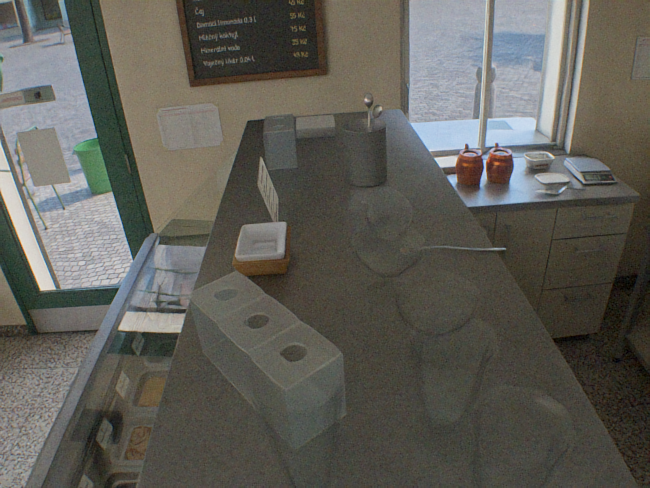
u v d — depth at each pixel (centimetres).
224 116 224.5
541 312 232.1
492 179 215.6
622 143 239.5
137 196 243.6
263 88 218.9
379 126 115.9
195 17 200.6
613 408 210.8
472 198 204.0
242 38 206.3
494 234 208.2
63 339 281.0
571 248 213.8
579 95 226.0
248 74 214.3
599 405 213.4
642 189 253.9
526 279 221.3
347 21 205.8
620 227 209.5
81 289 271.4
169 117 223.0
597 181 208.1
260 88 218.8
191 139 229.0
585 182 208.2
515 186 211.8
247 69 213.2
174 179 239.0
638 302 214.9
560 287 224.9
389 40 210.6
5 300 271.3
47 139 226.5
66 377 252.8
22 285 266.7
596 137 237.4
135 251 258.9
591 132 236.0
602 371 231.4
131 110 220.4
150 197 243.2
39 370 258.1
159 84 215.2
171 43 206.4
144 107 220.1
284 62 212.5
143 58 208.8
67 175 236.6
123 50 206.4
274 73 213.9
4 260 258.1
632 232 268.0
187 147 230.9
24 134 224.3
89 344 276.2
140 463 113.3
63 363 262.7
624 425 201.7
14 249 254.5
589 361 238.3
